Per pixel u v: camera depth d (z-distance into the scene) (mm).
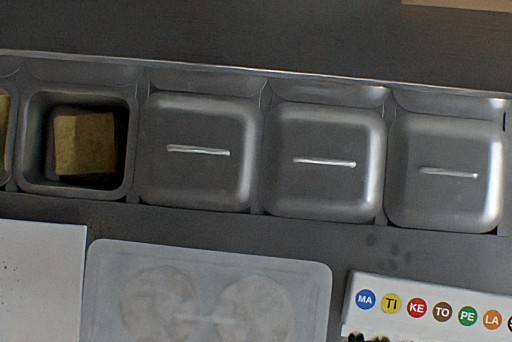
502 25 793
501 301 1306
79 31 792
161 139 1379
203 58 791
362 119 1384
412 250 1380
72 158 1438
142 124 1385
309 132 1379
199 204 1378
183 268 1379
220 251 1380
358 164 1377
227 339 1351
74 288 1362
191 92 1391
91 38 792
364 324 1305
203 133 1379
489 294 1309
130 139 1385
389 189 1379
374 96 1387
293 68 791
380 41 792
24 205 1384
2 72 1389
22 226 1367
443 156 1378
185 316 1337
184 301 1336
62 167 1437
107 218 1383
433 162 1377
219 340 1360
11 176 1386
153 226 1382
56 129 1443
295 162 1377
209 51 791
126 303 1333
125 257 1379
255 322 1351
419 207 1373
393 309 1305
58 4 794
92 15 793
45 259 1364
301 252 1380
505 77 790
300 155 1377
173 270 1337
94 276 1378
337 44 792
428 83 790
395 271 1378
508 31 793
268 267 1379
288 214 1377
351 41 792
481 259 1379
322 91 1385
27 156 1403
